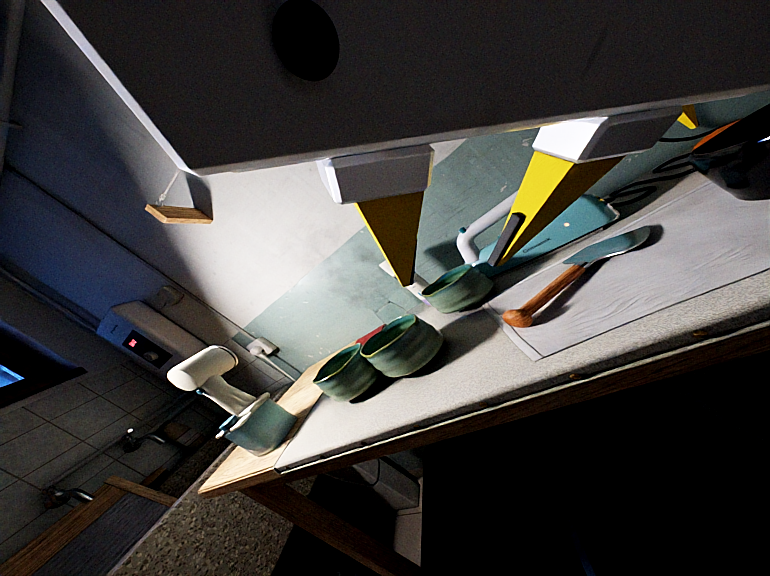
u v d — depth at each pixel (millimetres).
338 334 856
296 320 866
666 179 394
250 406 457
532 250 432
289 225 708
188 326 996
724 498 566
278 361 984
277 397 928
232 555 568
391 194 58
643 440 676
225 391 465
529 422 745
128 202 785
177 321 997
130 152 705
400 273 96
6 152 793
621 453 712
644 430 664
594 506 590
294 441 414
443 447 885
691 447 638
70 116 693
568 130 63
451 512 750
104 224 847
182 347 930
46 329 1068
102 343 1161
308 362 951
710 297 175
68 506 781
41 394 923
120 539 698
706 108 442
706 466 624
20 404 874
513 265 462
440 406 256
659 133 62
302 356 943
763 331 160
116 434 966
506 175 547
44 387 932
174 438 1017
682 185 346
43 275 1036
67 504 782
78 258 949
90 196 805
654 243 268
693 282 193
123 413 1023
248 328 933
